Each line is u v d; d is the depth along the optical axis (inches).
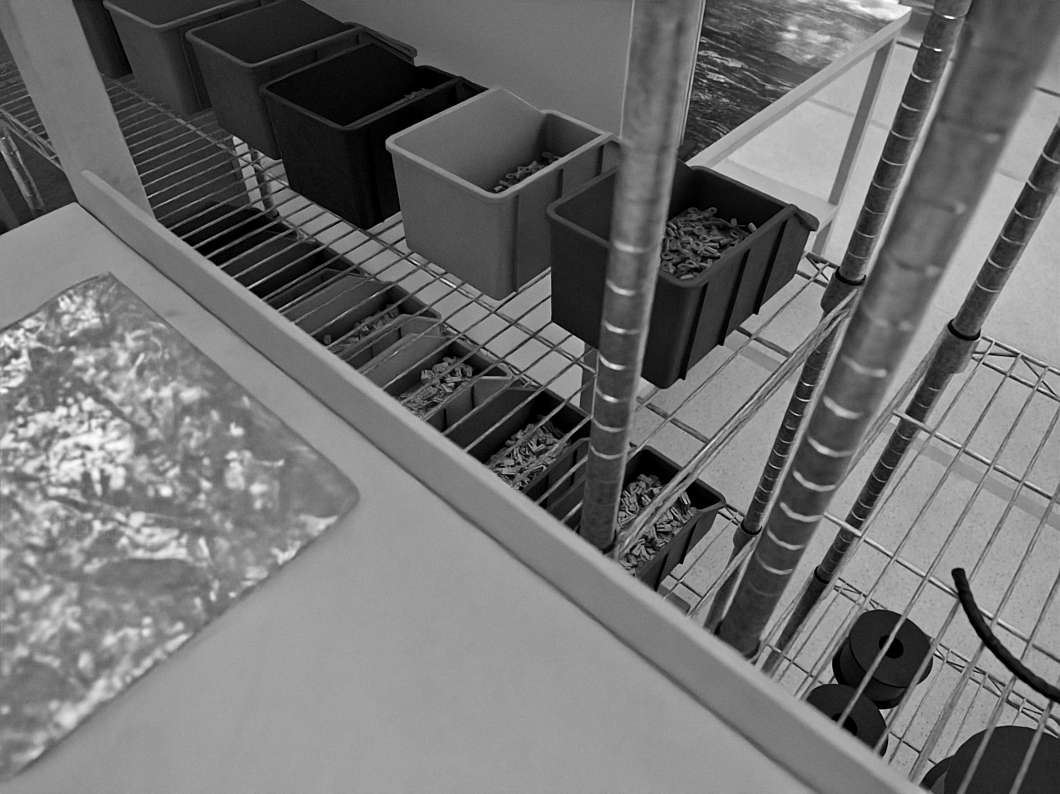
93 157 20.94
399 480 15.67
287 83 31.25
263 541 14.63
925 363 26.76
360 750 12.01
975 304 26.51
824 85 68.17
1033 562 68.45
